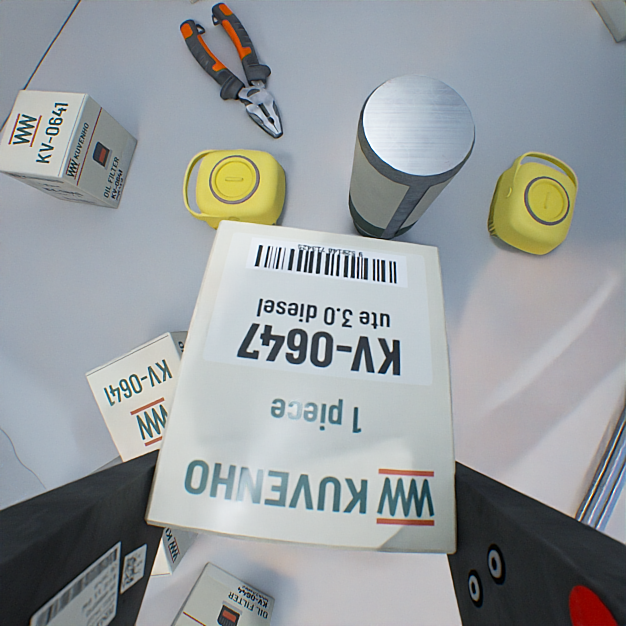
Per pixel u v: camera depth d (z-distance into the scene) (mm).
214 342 119
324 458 103
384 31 421
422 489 100
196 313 124
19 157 319
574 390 371
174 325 402
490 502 79
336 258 140
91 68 441
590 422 366
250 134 417
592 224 386
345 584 365
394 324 128
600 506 338
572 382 372
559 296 381
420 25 420
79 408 399
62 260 417
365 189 253
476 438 373
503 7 417
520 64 408
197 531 91
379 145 200
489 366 379
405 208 251
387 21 422
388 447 106
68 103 321
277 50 426
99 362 403
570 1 413
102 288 411
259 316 126
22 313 414
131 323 405
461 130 199
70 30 449
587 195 389
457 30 417
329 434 107
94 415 398
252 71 402
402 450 106
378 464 103
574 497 359
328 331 125
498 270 388
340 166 408
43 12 418
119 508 79
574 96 401
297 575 369
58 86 441
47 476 394
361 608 361
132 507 85
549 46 409
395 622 357
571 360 374
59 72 443
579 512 353
